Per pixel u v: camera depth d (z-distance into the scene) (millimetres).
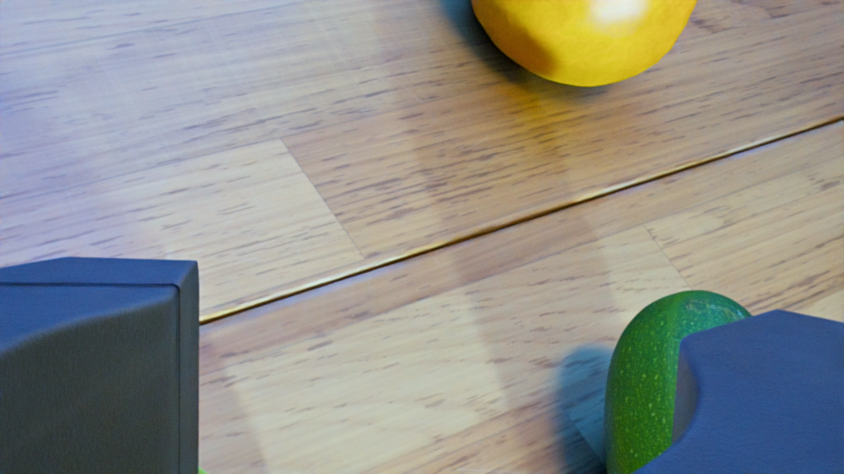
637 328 565
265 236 564
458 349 578
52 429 146
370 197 597
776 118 740
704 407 132
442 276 593
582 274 627
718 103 726
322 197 586
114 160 551
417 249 594
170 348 161
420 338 572
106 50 575
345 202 590
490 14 653
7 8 564
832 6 812
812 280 691
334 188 591
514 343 592
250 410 523
